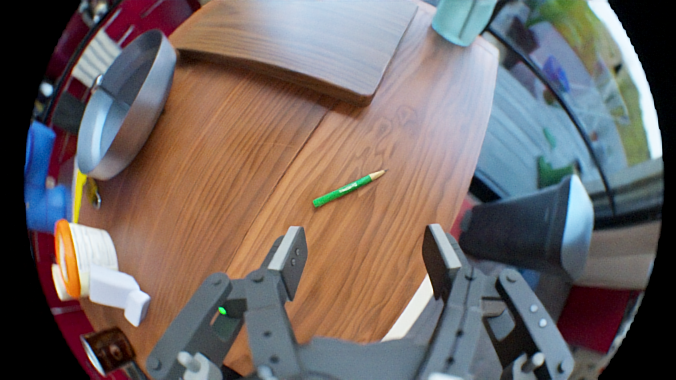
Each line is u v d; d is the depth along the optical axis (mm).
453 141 221
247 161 202
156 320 153
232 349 161
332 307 182
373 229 198
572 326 625
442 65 244
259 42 204
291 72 200
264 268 85
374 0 234
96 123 149
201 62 224
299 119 214
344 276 188
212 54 203
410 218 202
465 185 213
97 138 153
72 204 198
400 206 204
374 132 216
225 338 59
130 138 135
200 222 187
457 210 207
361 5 228
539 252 418
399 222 201
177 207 187
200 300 57
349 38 211
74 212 205
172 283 169
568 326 676
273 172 202
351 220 198
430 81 235
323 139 211
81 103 256
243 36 206
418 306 476
